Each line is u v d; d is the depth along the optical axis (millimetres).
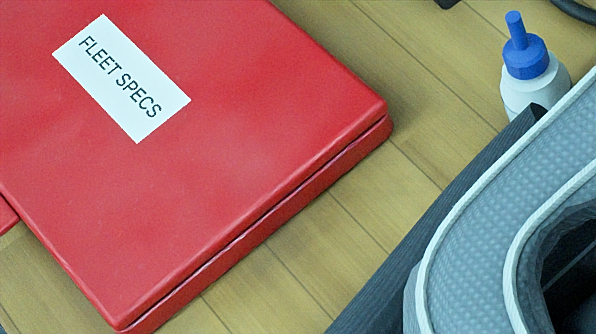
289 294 767
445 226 624
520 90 736
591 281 712
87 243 789
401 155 794
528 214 606
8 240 841
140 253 775
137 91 837
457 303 592
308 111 794
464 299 592
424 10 844
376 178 791
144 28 862
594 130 617
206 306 778
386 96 819
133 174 805
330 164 785
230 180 784
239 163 788
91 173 814
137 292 762
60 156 827
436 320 598
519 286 586
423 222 700
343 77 799
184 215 780
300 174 776
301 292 766
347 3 864
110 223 792
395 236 768
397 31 841
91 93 846
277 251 784
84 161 820
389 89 821
